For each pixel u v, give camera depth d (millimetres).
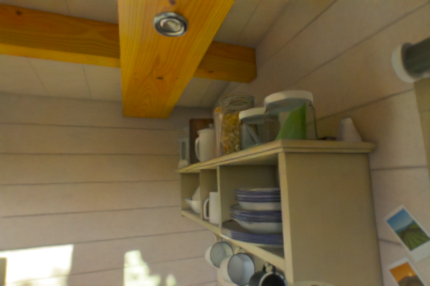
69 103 1197
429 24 403
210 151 901
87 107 1224
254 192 510
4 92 1102
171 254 1263
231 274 964
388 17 469
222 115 687
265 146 440
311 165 445
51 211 1105
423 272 405
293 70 744
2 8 677
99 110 1242
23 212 1067
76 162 1170
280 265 430
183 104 1383
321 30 635
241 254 943
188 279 1274
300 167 435
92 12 741
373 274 460
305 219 423
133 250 1202
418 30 418
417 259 411
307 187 434
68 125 1184
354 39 541
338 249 439
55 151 1145
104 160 1216
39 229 1079
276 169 797
